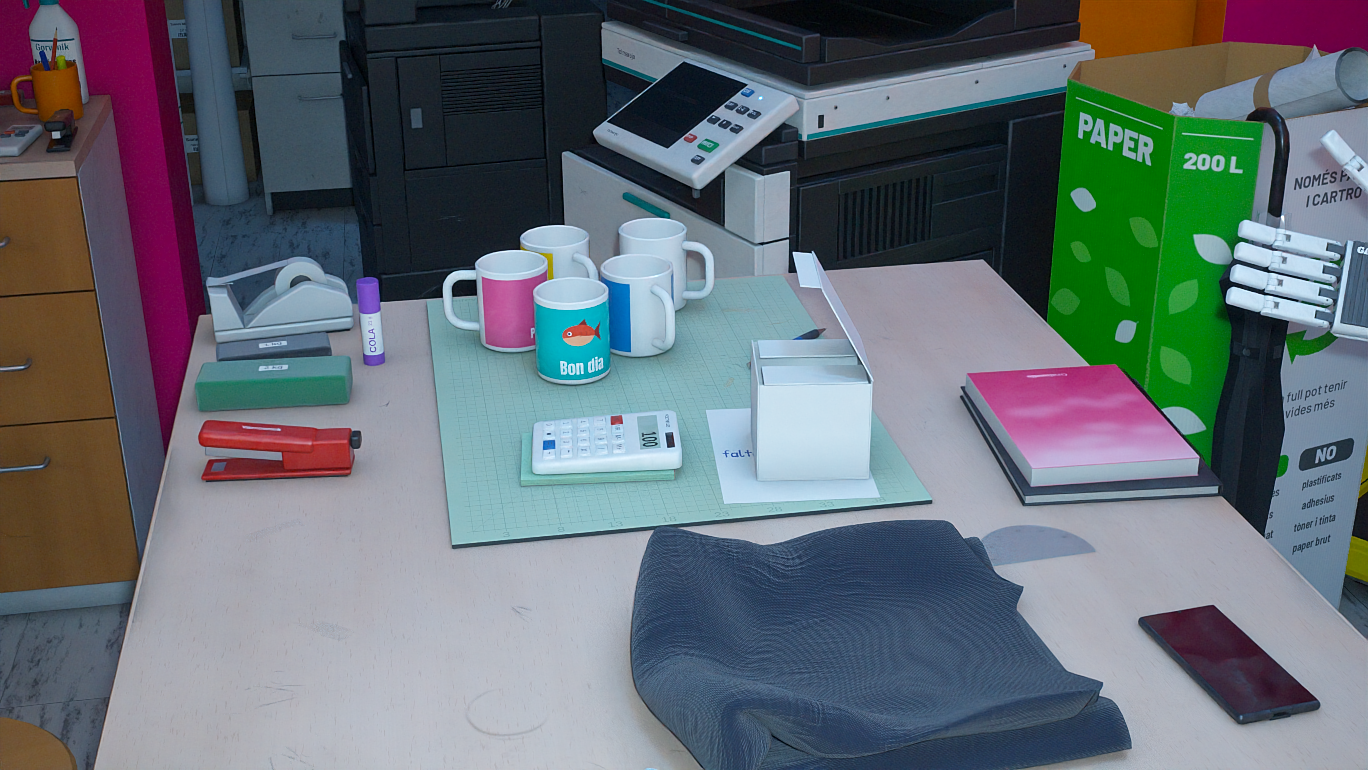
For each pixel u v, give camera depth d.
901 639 1.338
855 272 2.159
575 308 1.789
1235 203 2.401
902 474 1.628
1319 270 1.404
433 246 3.890
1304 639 1.364
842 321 1.566
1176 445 1.617
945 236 2.757
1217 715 1.270
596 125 3.883
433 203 3.850
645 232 2.050
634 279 1.855
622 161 2.958
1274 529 2.674
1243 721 1.254
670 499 1.586
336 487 1.626
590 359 1.819
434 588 1.451
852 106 2.561
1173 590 1.436
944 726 1.172
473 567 1.483
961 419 1.752
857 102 2.564
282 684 1.320
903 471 1.634
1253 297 1.398
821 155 2.565
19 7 3.173
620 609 1.417
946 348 1.926
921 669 1.299
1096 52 3.386
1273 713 1.260
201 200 5.590
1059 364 1.881
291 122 5.313
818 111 2.530
